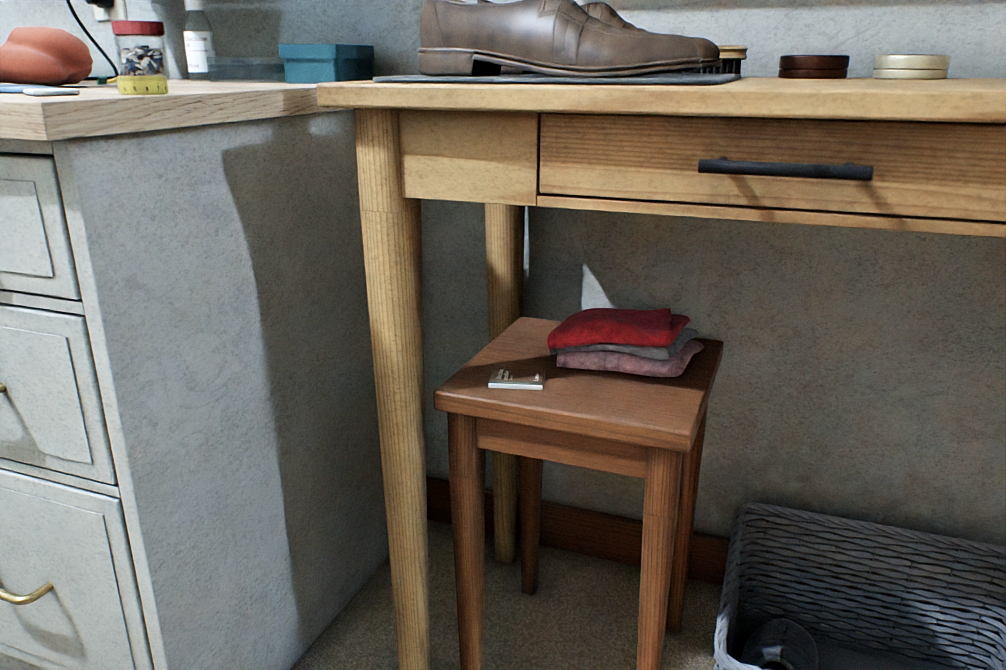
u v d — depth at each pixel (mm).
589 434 782
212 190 795
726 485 1158
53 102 601
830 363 1046
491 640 1093
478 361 917
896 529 1007
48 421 753
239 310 856
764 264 1036
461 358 1258
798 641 1009
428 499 1362
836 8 913
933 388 1008
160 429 768
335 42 1162
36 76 827
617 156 663
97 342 697
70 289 685
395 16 1114
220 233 814
